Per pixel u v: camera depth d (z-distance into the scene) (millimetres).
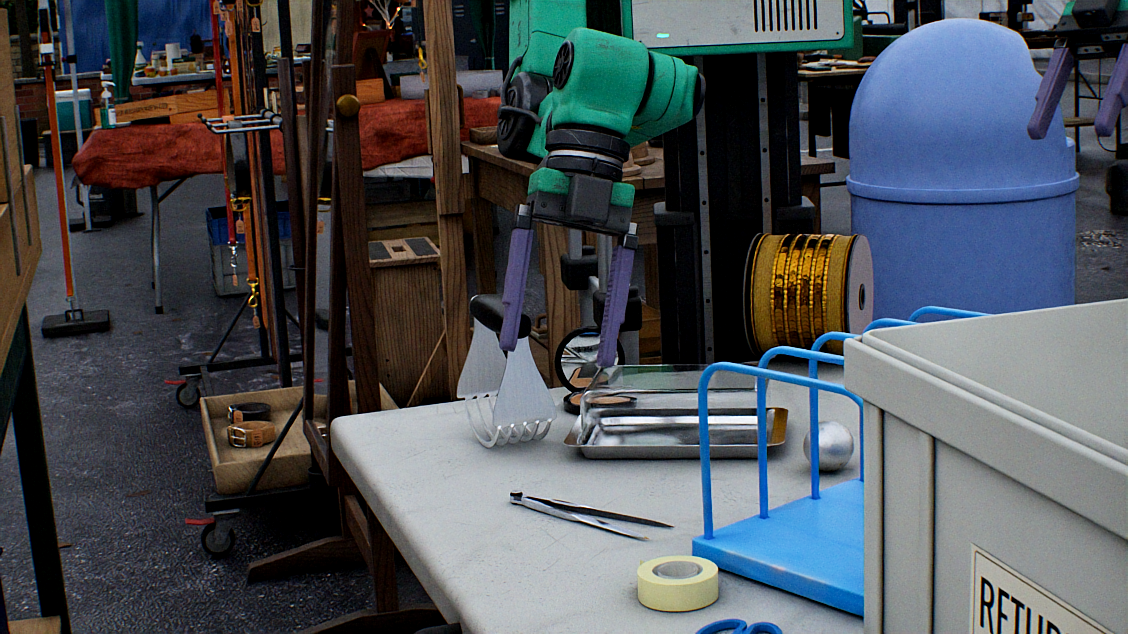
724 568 1088
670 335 1918
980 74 2861
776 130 1855
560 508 1251
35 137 13109
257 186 4271
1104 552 646
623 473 1332
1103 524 635
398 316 4406
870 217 3016
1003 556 732
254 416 3828
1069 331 907
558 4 1609
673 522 1202
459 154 4009
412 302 4406
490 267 4078
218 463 3333
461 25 13858
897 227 2956
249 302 3943
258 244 4433
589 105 1261
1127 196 7172
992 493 738
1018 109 2850
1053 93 1321
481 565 1134
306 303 3071
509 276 1254
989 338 893
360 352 2715
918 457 812
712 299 1896
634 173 3106
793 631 983
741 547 1087
